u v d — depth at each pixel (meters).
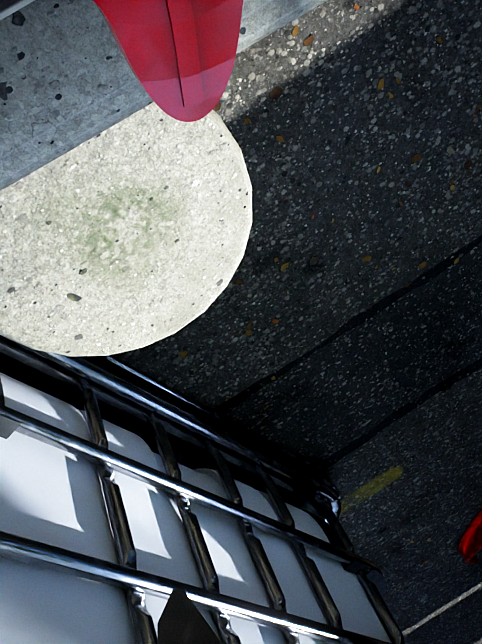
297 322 1.392
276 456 1.623
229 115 1.080
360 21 1.065
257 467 1.428
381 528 1.987
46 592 0.731
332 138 1.169
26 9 0.242
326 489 1.574
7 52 0.248
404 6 1.076
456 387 1.712
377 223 1.314
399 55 1.122
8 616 0.670
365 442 1.713
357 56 1.097
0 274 0.624
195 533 1.014
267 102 1.090
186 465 1.385
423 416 1.736
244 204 0.671
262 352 1.407
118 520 0.894
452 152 1.275
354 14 1.055
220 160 0.634
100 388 1.167
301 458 1.643
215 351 1.361
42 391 1.149
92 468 0.976
